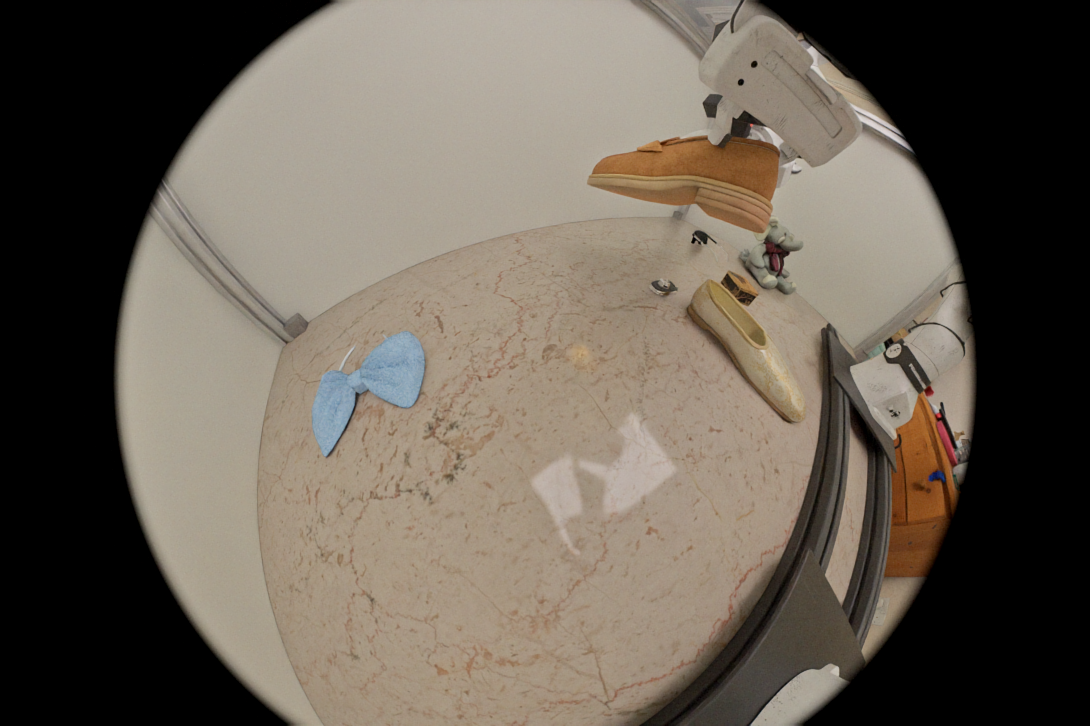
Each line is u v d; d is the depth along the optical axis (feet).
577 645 0.304
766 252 1.363
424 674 0.213
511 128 0.855
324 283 0.919
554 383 0.748
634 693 0.194
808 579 0.202
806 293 1.450
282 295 0.741
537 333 0.883
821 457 0.489
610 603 0.370
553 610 0.365
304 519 0.400
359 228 0.855
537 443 0.628
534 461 0.597
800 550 0.311
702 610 0.320
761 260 1.345
